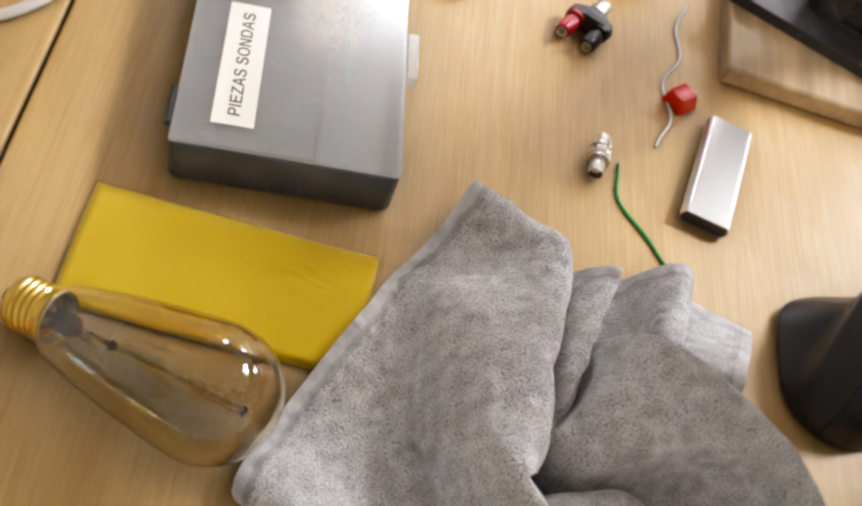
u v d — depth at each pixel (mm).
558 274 484
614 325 517
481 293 482
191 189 511
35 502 408
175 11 576
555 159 584
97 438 429
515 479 396
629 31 665
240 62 521
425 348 472
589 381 455
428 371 461
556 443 429
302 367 470
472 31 628
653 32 670
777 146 637
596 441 426
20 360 440
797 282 576
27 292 429
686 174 603
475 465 415
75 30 551
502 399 427
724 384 437
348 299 494
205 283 481
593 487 439
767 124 646
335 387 463
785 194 614
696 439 425
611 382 437
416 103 582
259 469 423
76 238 477
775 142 639
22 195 485
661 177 597
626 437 424
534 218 555
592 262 548
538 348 444
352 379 467
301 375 468
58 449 422
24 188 488
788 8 680
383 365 476
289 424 446
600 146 580
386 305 494
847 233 609
